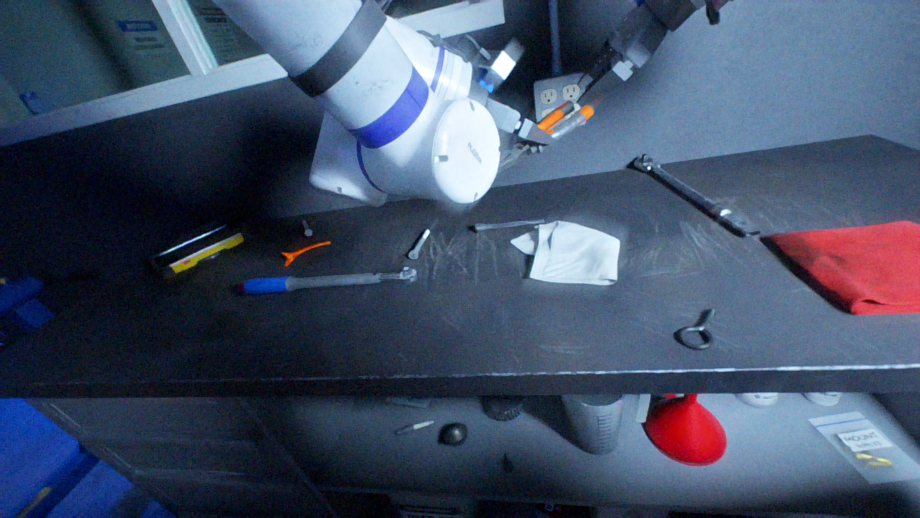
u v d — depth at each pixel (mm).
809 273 460
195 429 720
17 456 1762
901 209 545
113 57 2214
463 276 635
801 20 703
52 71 1924
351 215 1000
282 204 1110
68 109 1086
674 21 423
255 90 930
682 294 491
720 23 723
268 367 539
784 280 474
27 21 1845
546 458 739
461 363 468
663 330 446
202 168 1080
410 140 337
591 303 512
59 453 1722
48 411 772
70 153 1119
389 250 777
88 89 2074
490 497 707
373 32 274
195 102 971
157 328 702
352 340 552
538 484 701
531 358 452
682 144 855
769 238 536
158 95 969
